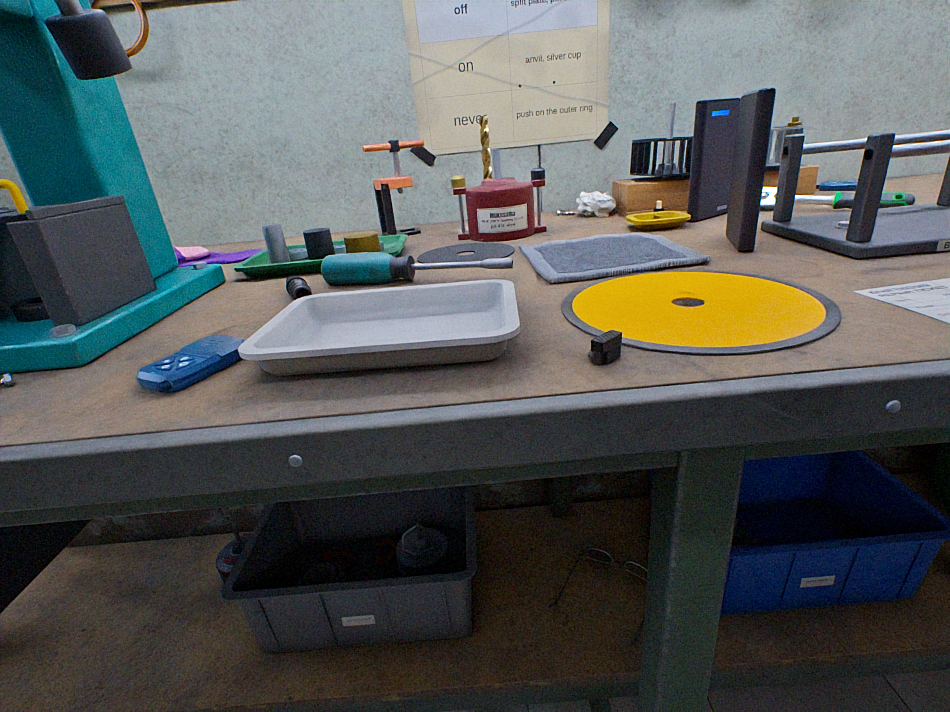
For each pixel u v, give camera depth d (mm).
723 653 723
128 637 842
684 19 725
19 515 302
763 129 422
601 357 276
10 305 421
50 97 408
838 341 278
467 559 737
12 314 424
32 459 246
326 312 387
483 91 756
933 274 365
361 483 298
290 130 773
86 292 375
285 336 338
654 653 380
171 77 740
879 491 829
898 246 409
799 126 664
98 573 985
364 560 947
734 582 740
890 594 762
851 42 742
